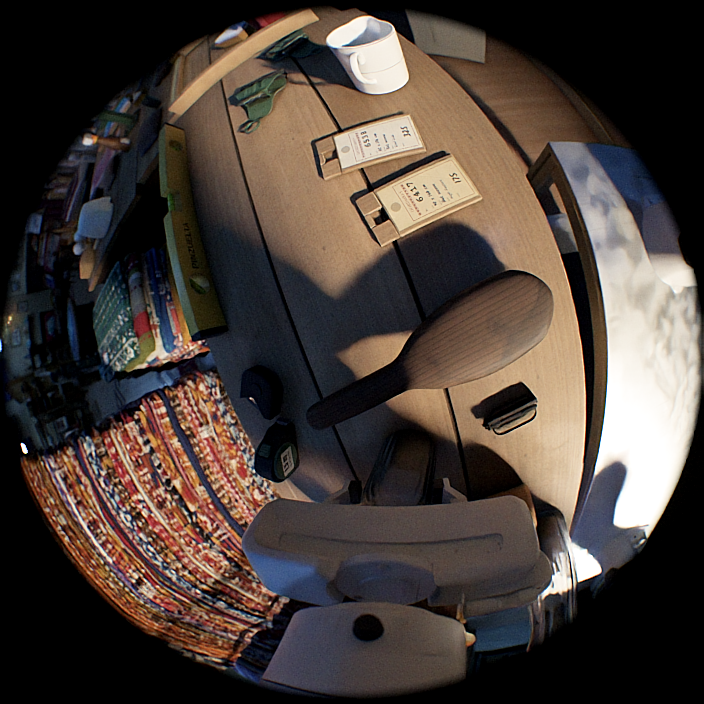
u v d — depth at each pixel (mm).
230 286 310
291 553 111
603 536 285
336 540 134
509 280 169
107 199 509
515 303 170
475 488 261
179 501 594
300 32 146
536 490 233
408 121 185
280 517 155
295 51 178
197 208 304
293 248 268
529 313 167
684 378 171
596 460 289
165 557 454
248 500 884
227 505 781
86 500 334
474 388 239
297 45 168
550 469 223
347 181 230
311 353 291
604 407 275
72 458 346
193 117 270
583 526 308
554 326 196
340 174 227
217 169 278
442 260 222
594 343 299
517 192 177
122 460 492
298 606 1030
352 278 255
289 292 283
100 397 3171
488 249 204
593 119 399
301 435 326
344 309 266
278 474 281
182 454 709
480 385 236
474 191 188
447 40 449
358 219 238
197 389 857
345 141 212
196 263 296
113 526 368
